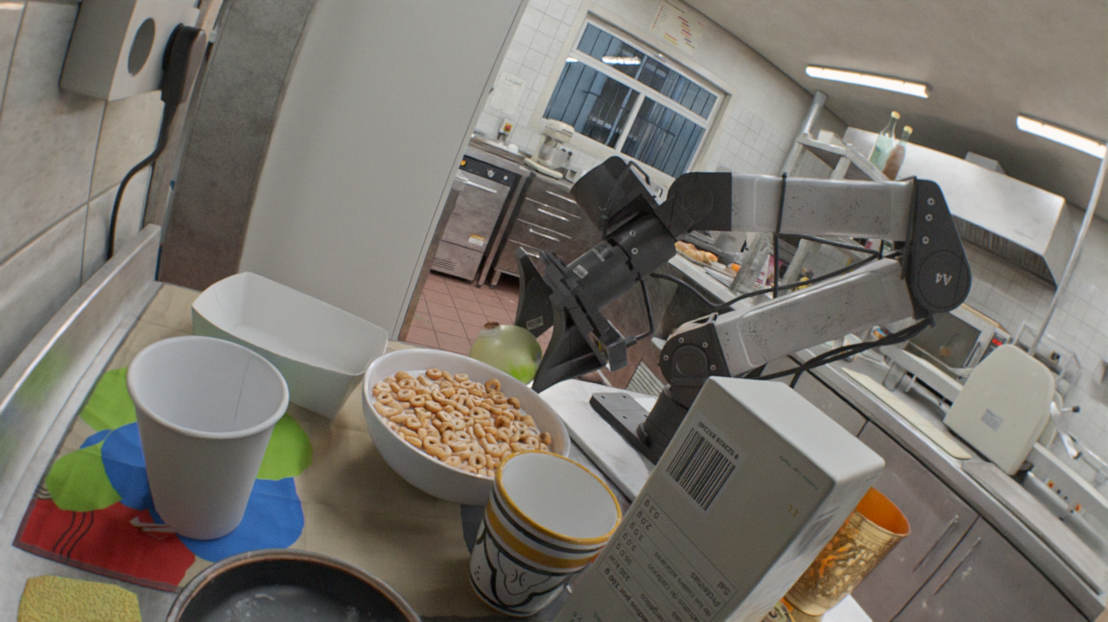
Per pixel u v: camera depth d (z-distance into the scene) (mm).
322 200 1420
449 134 1459
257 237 1397
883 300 447
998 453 1344
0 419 174
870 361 2297
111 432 275
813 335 482
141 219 456
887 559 1261
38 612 128
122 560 206
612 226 552
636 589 228
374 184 1452
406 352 436
